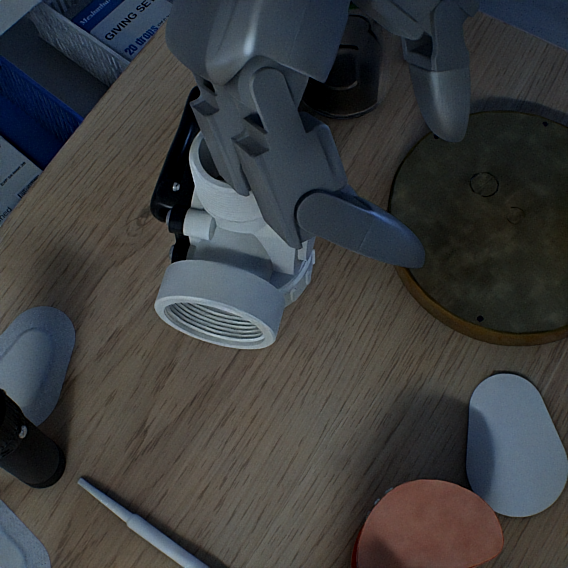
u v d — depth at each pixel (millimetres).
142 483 495
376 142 576
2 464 439
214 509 488
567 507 480
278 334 527
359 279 539
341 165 298
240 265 418
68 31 1175
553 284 512
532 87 589
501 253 521
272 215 301
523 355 516
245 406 511
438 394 509
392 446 498
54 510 491
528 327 502
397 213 534
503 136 552
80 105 1237
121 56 1224
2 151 1194
